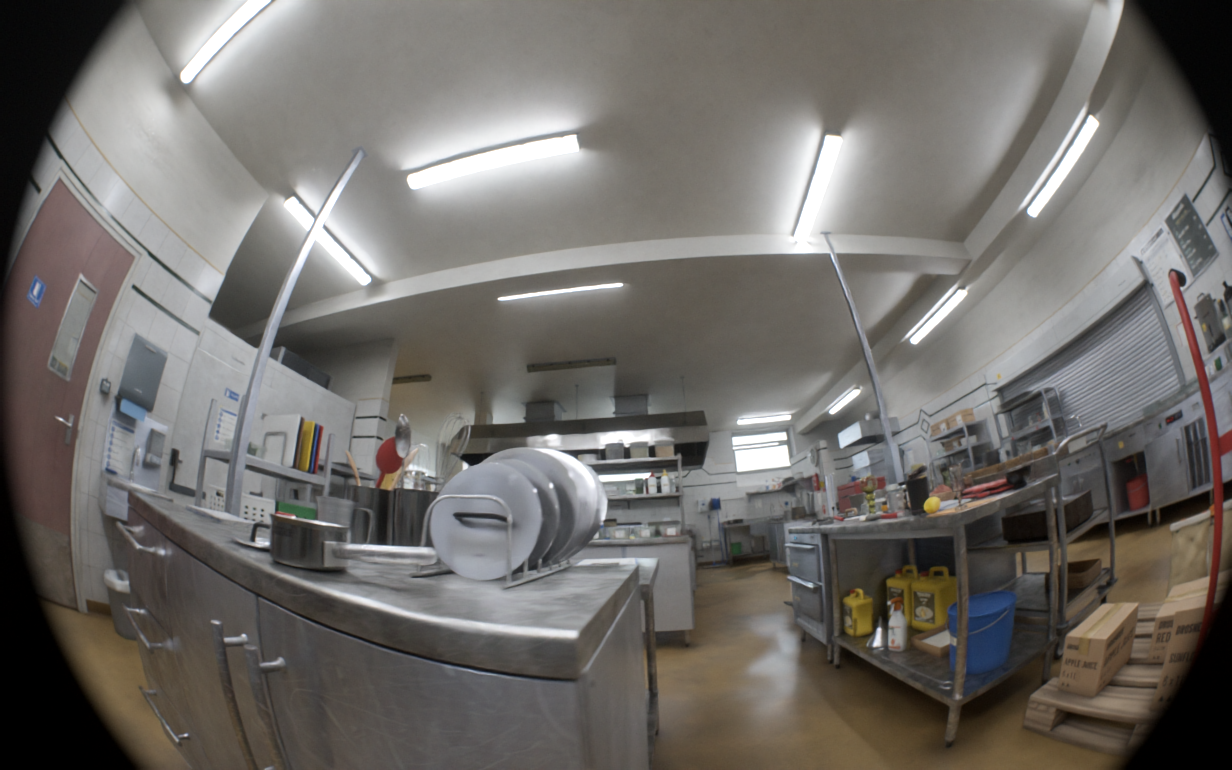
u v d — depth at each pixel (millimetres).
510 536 491
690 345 4829
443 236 2768
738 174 2381
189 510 492
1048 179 1515
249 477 2134
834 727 948
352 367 4100
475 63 1505
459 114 1798
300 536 339
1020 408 3090
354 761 184
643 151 2207
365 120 1655
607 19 1361
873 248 2818
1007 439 3017
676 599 2535
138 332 891
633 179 2428
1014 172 1827
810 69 1567
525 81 1669
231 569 272
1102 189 1323
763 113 1902
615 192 2533
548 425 5524
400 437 795
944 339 4692
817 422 7973
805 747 866
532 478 659
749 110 1891
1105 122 839
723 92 1786
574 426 5419
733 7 1273
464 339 4378
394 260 2938
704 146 2169
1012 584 1202
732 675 1756
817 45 1411
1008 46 903
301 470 1597
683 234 2969
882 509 1969
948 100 1495
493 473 603
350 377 4045
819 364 5571
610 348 4813
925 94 1518
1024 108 1262
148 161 683
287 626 249
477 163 2082
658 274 3114
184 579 263
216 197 1383
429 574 487
